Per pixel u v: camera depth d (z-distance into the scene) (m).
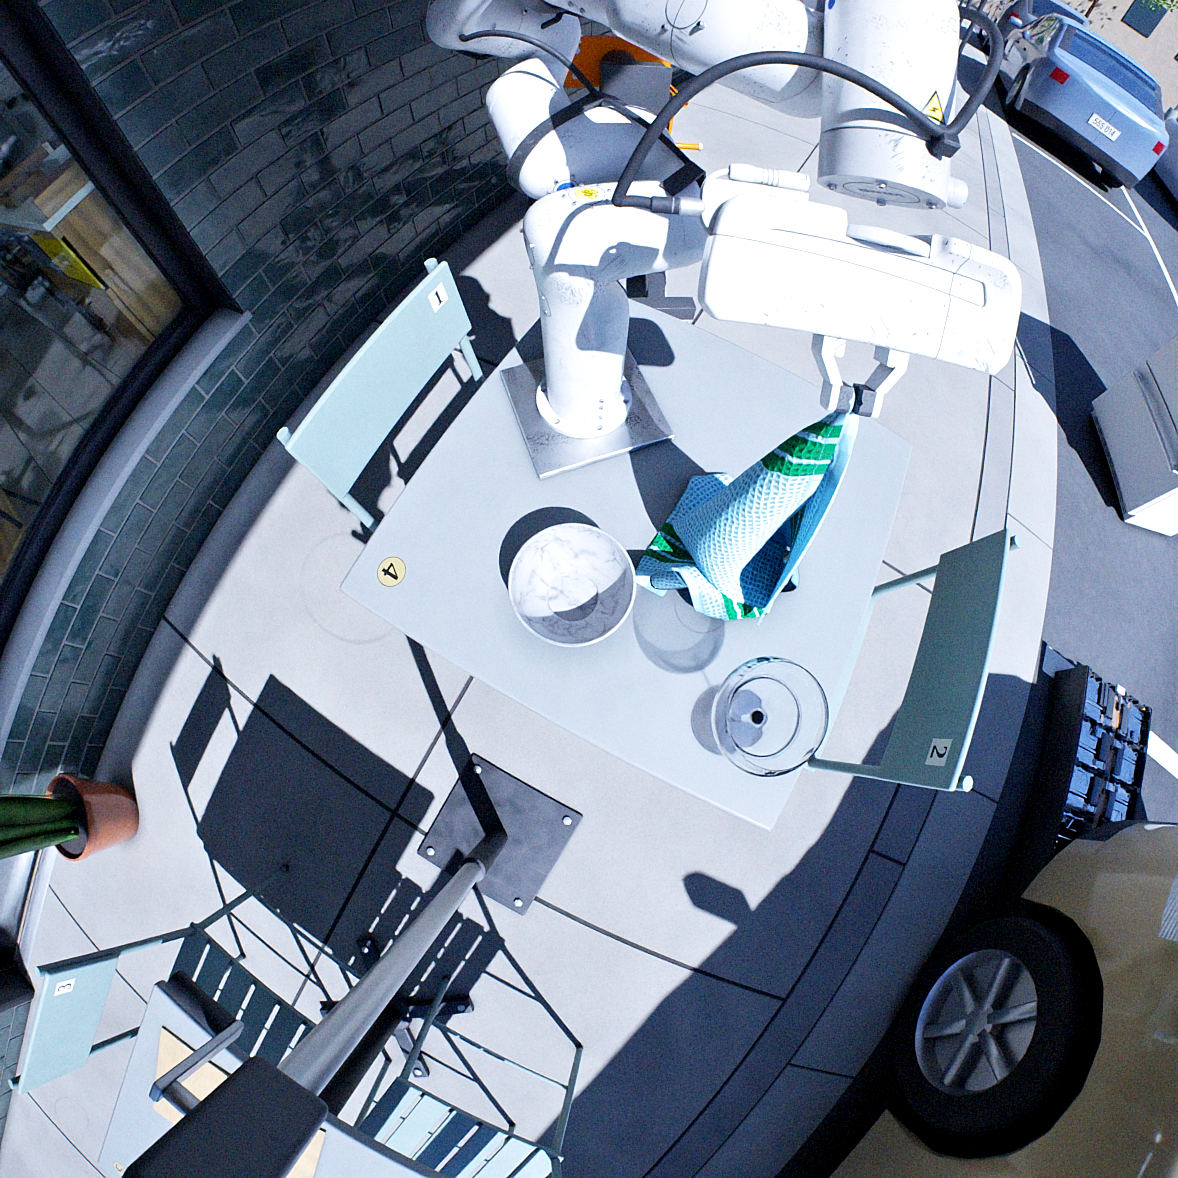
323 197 1.069
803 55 0.128
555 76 0.346
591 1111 0.946
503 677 0.561
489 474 0.627
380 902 1.116
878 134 0.156
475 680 1.286
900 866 1.156
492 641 0.571
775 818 0.523
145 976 0.958
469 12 0.250
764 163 2.001
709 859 1.173
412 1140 0.575
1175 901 0.494
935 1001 0.928
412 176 1.304
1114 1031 0.418
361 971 1.053
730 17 0.141
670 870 1.165
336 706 1.255
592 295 0.412
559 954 1.096
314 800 1.183
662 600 0.588
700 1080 0.979
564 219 0.344
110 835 0.966
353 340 1.575
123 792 1.098
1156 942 0.467
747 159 2.003
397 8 0.754
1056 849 1.023
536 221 0.350
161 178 0.622
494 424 0.647
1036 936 0.756
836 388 0.262
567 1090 0.810
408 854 1.158
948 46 0.117
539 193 0.385
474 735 1.248
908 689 0.627
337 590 1.341
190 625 1.298
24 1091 0.255
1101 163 2.446
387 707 1.260
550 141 0.340
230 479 1.367
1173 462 1.136
